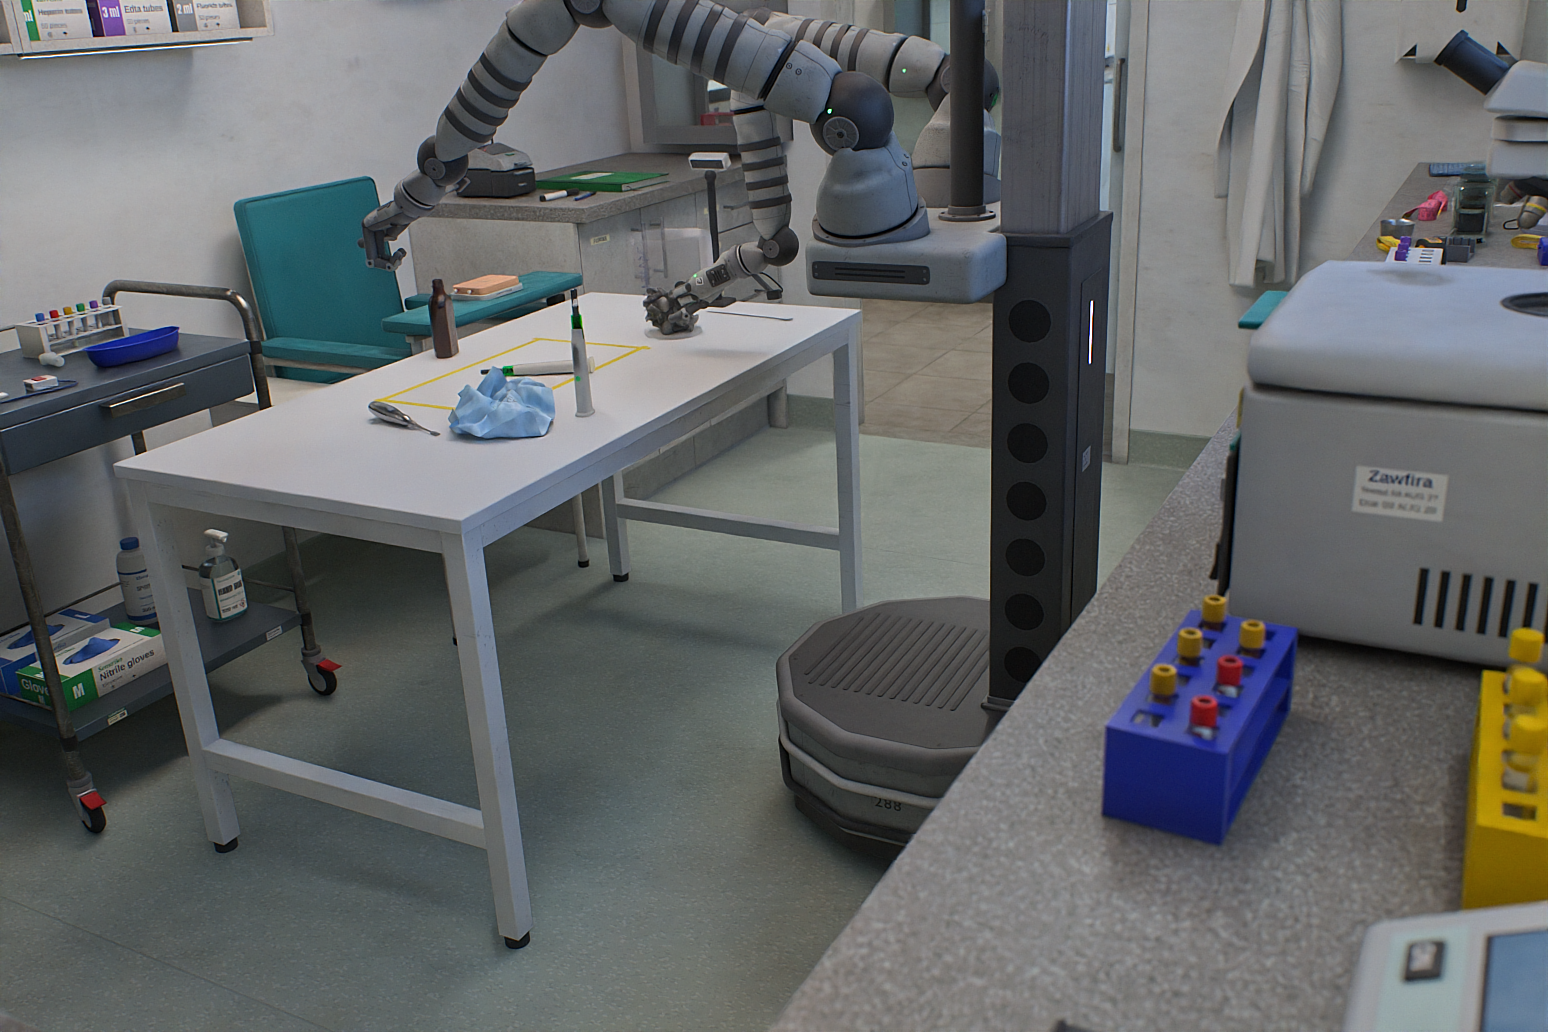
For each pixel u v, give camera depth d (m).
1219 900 0.796
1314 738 0.956
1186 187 3.870
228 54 3.222
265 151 3.351
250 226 3.195
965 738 2.244
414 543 1.996
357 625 3.394
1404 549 1.009
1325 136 3.659
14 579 2.926
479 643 2.012
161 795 2.696
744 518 3.337
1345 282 1.167
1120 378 4.136
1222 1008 0.714
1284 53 3.522
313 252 3.353
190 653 2.367
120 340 2.659
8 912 2.365
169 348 2.696
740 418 4.575
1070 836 0.862
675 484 4.252
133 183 3.049
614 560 3.548
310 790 2.312
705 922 2.251
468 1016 2.069
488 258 3.705
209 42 2.928
